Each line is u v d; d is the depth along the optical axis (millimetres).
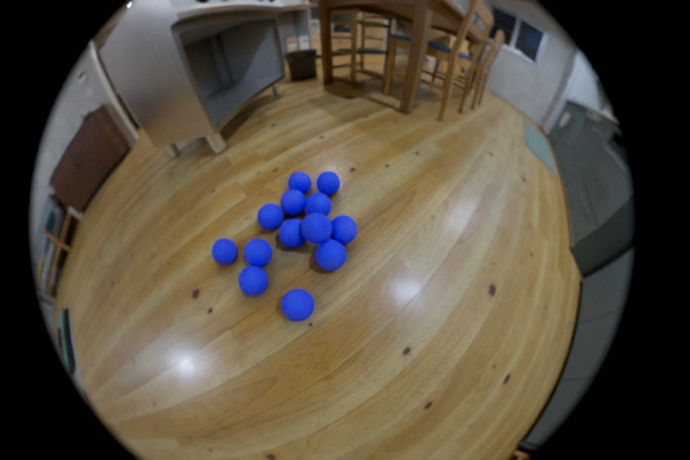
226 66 819
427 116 789
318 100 882
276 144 661
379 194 511
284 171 574
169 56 220
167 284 380
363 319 348
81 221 618
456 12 266
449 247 419
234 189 548
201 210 512
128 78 207
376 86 1028
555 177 617
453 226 449
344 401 254
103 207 629
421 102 899
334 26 1523
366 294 375
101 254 420
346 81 1049
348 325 343
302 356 310
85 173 532
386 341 320
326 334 335
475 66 669
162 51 190
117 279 365
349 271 403
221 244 372
